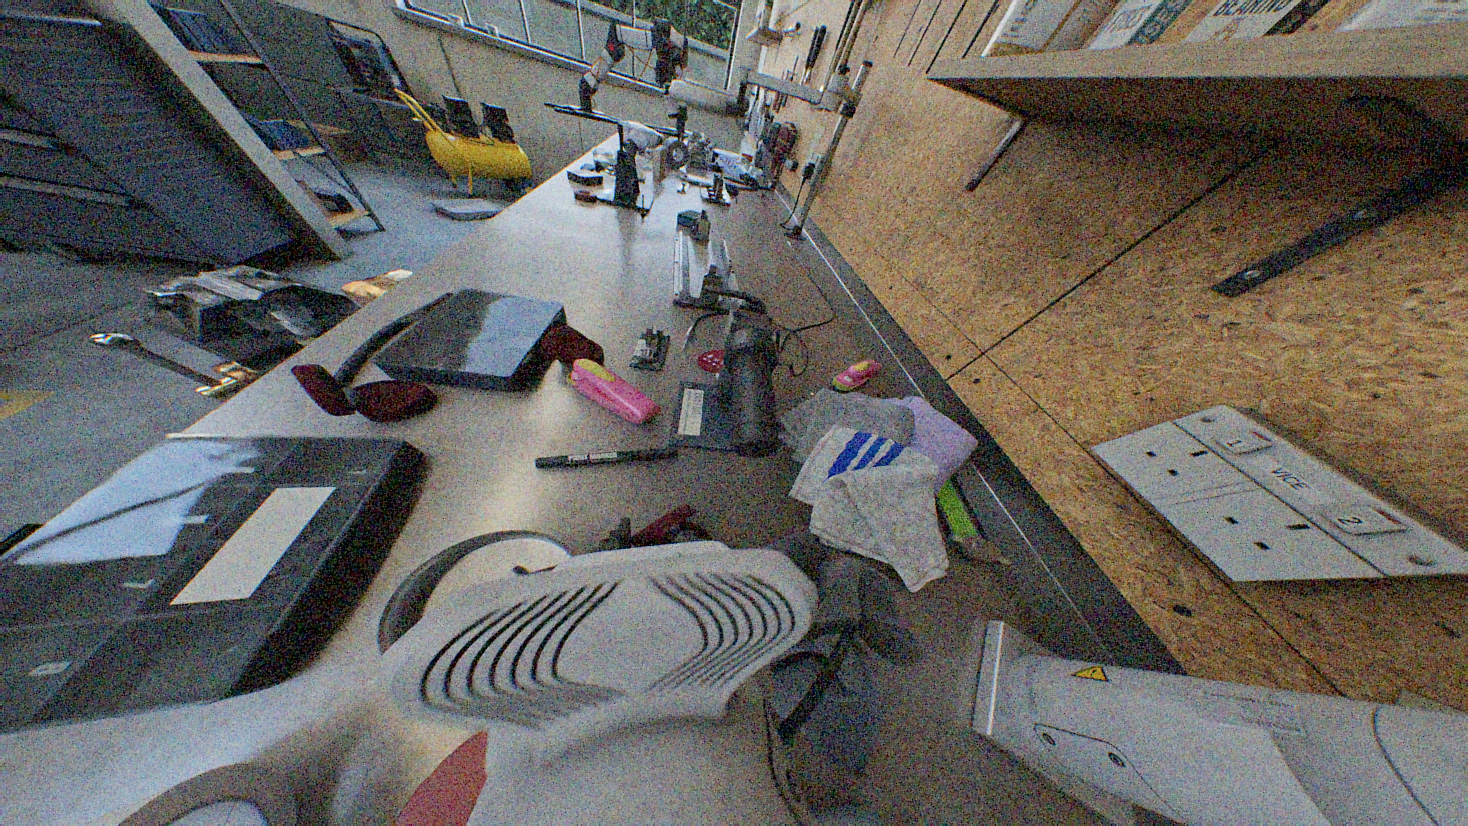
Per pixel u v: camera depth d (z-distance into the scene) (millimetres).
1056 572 365
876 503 339
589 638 63
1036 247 406
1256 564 217
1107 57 236
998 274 450
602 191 932
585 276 597
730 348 275
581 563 168
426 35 2368
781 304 709
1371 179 212
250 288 810
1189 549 269
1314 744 145
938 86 597
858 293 812
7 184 1052
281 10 2234
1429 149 178
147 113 1118
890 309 664
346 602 218
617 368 443
